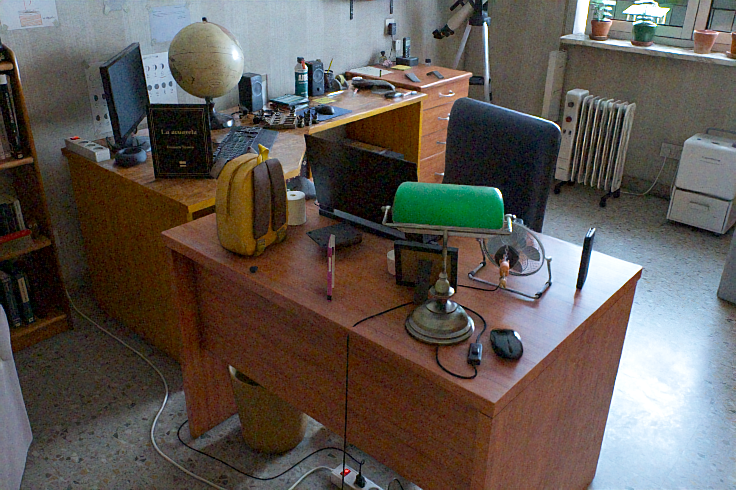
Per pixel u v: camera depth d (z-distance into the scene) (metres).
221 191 1.691
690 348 2.732
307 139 1.873
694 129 3.948
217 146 2.690
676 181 3.712
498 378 1.327
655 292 3.135
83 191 2.652
